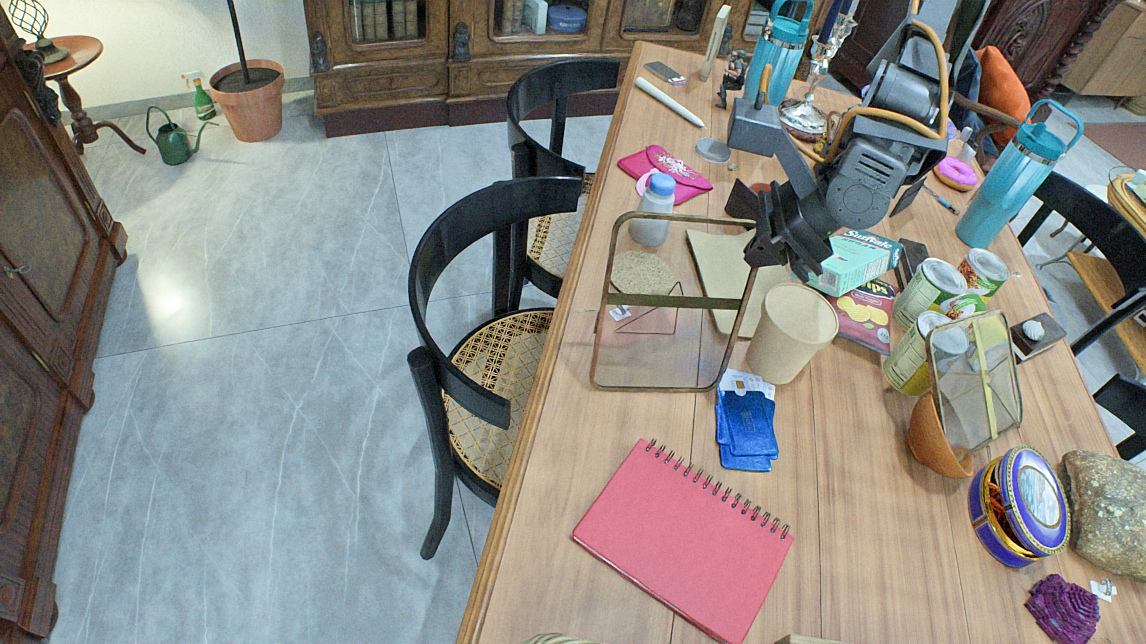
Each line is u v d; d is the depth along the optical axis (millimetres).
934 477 698
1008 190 935
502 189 966
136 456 1347
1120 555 595
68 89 1797
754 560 592
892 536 639
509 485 642
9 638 941
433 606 1230
